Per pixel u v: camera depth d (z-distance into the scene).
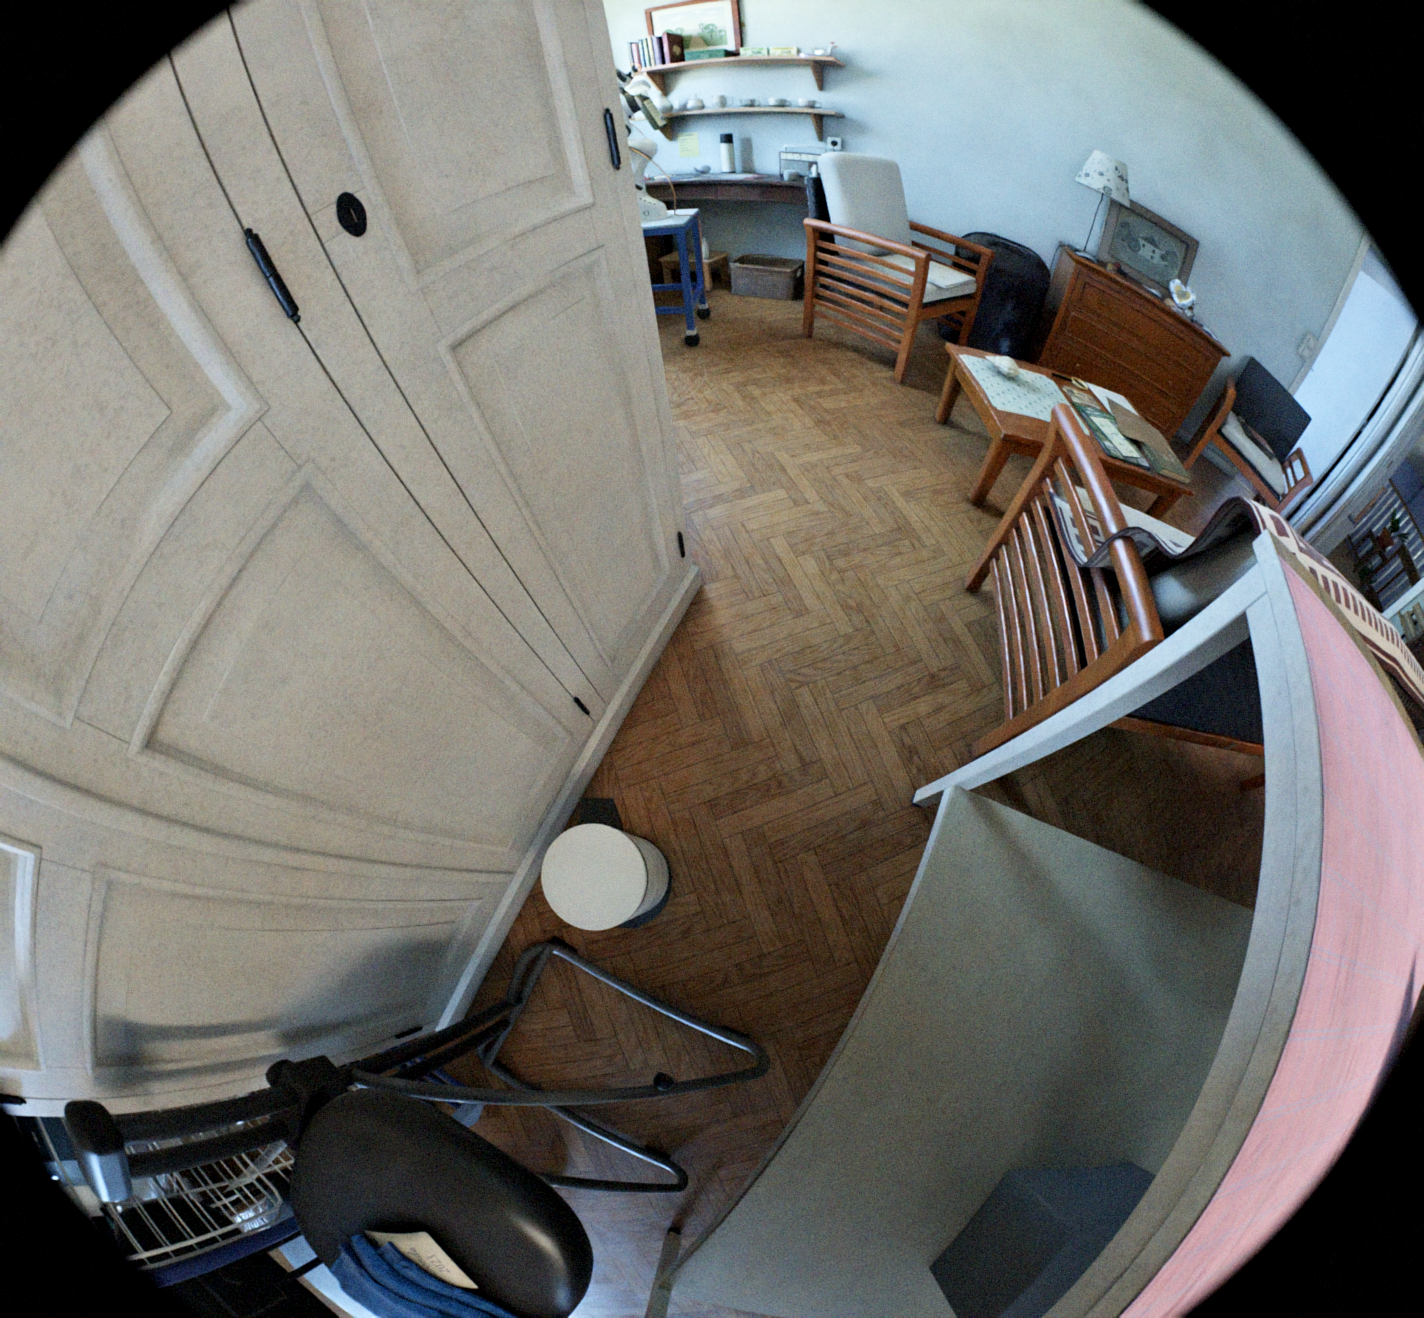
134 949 0.139
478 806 0.637
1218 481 1.281
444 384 0.318
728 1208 0.424
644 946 0.835
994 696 0.978
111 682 0.135
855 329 1.506
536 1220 0.157
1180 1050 0.352
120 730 0.146
